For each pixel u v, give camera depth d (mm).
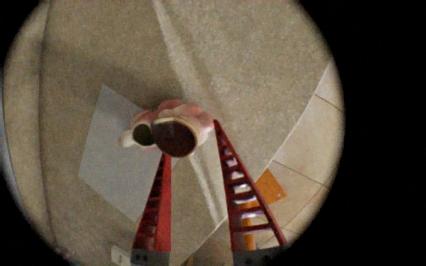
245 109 226
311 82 185
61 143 411
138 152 318
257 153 236
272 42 191
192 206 307
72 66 323
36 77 368
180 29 228
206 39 220
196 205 303
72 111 359
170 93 261
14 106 340
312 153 953
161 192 140
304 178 1010
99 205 425
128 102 295
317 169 960
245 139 237
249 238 723
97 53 291
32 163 458
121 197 377
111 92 303
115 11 256
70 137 388
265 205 84
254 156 239
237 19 198
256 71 208
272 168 1080
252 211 84
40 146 464
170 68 250
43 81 374
